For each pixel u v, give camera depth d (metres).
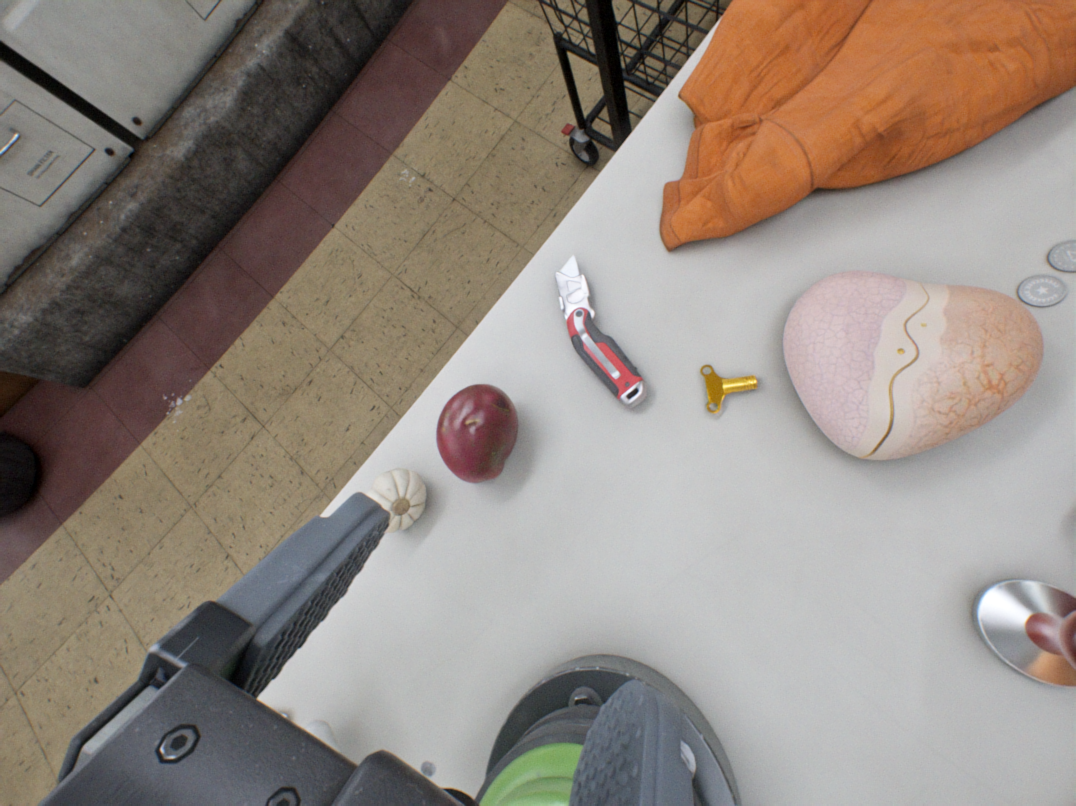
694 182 0.494
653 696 0.144
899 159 0.452
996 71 0.421
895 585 0.407
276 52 1.718
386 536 0.527
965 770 0.377
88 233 1.712
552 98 1.678
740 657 0.421
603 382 0.489
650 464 0.473
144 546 1.677
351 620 0.516
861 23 0.478
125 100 1.653
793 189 0.441
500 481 0.508
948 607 0.397
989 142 0.466
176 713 0.088
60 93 1.733
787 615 0.419
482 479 0.476
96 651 1.626
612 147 1.402
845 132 0.426
